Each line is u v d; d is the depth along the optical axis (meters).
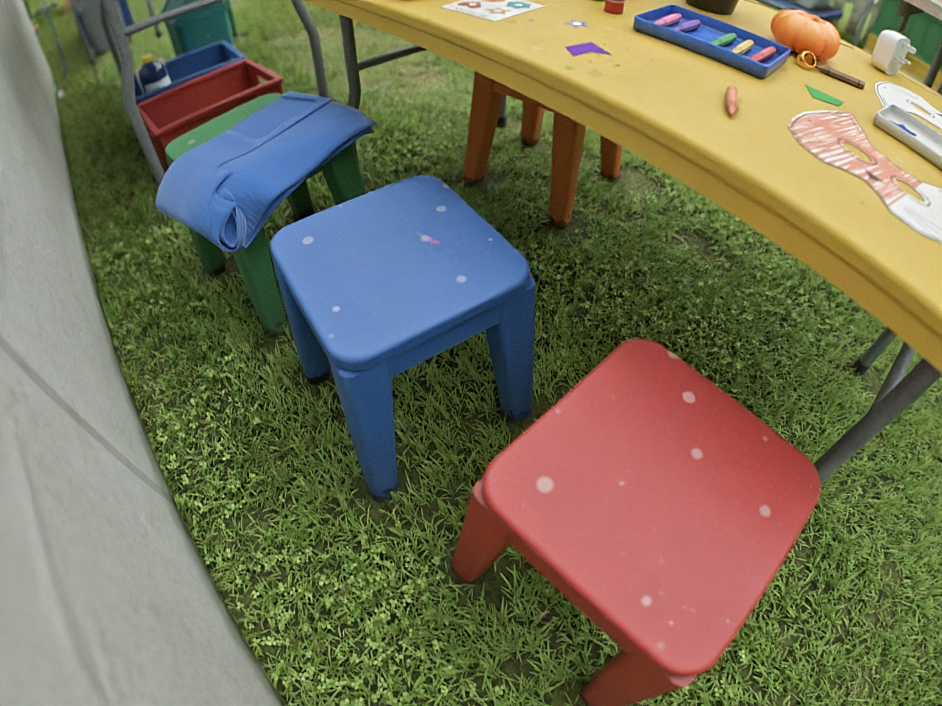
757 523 0.382
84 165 1.282
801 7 1.872
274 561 0.628
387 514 0.696
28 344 0.382
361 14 0.639
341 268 0.564
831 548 0.635
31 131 0.797
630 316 0.916
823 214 0.318
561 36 0.506
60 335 0.493
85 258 0.851
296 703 0.534
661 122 0.387
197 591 0.462
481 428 0.777
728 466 0.415
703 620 0.338
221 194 0.658
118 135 1.377
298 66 1.638
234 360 0.858
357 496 0.712
